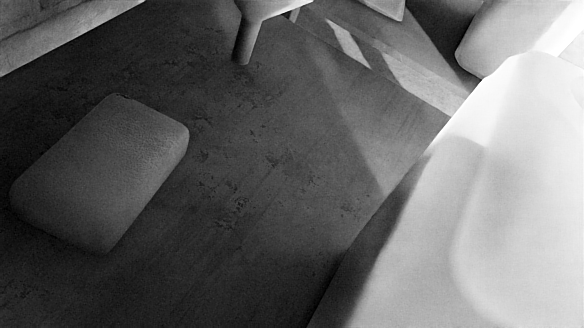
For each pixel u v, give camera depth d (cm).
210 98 49.5
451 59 68.6
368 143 52.3
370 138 52.9
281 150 47.9
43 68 45.5
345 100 55.8
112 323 33.1
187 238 38.8
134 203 35.5
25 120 41.3
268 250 40.3
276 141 48.4
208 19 57.8
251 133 48.1
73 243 34.4
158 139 39.1
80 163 35.6
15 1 43.7
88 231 32.9
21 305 32.2
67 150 35.9
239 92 51.4
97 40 49.9
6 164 38.2
